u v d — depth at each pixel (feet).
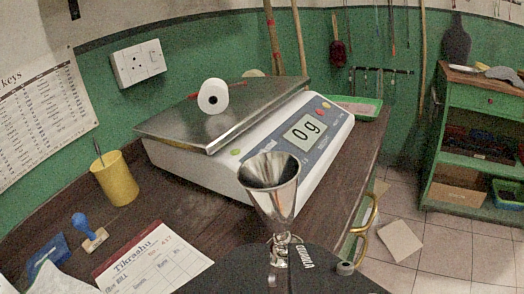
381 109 1.697
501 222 2.679
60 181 1.202
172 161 1.223
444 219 3.444
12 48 0.726
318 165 1.024
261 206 0.602
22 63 0.823
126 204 1.206
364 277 0.202
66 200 1.212
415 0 2.989
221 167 0.949
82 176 1.310
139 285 0.700
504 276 1.884
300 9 3.414
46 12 0.846
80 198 1.307
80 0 1.020
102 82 1.366
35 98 0.956
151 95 1.739
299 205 0.890
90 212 1.187
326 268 0.233
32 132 0.977
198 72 2.089
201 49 2.051
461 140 3.328
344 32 4.245
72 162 1.272
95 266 0.816
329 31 4.421
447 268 2.609
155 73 1.608
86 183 1.341
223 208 1.075
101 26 1.230
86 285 0.635
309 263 0.249
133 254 0.837
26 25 0.757
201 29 1.988
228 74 2.419
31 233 0.964
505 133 2.909
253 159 0.677
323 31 4.308
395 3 3.268
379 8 3.520
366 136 1.390
